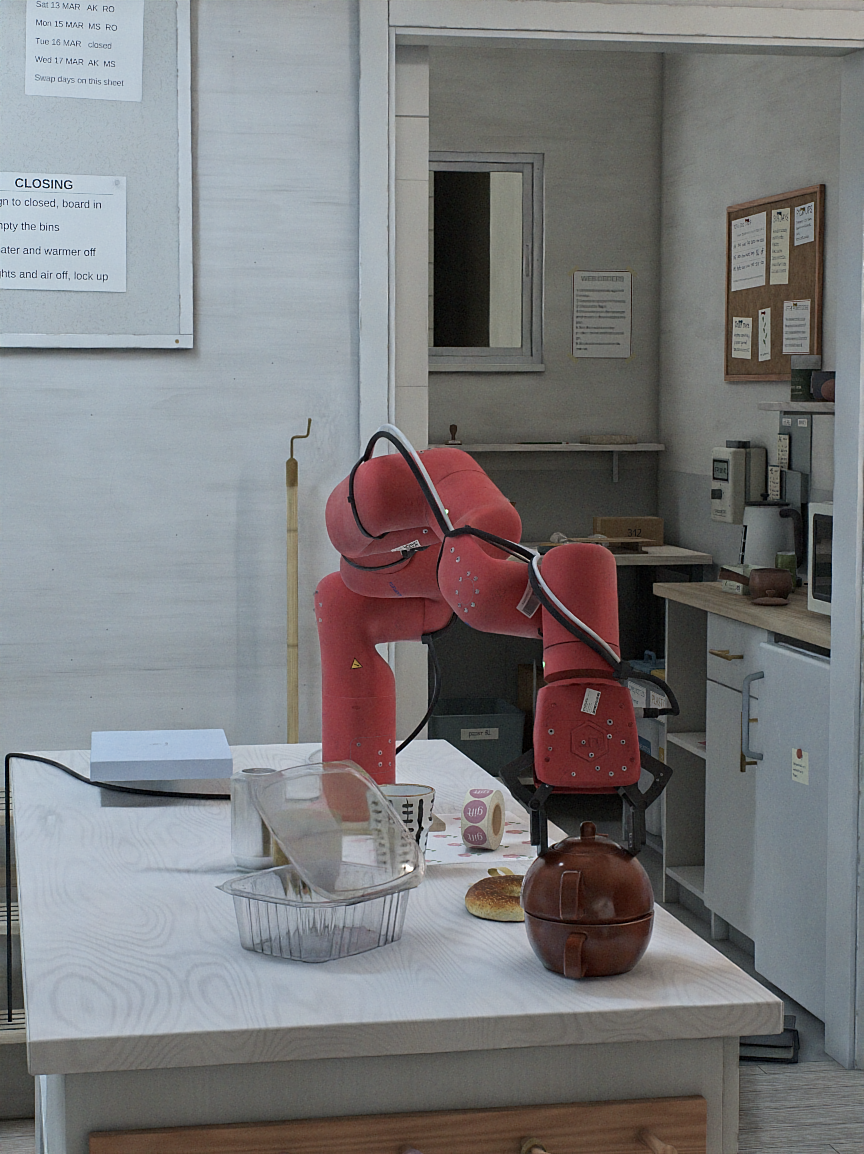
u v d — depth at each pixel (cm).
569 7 426.0
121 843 275.9
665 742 599.5
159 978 213.2
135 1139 196.1
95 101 410.6
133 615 421.5
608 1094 205.6
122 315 414.8
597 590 219.7
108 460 418.1
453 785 316.1
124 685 422.3
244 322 420.7
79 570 418.9
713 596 558.5
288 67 418.2
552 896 212.2
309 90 419.3
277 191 419.8
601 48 438.7
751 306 661.9
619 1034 203.2
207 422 421.0
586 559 220.3
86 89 410.0
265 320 421.4
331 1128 199.3
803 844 485.8
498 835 272.6
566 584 219.8
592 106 745.4
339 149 421.3
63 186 410.7
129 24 410.5
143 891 249.7
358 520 246.9
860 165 442.0
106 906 242.6
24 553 416.7
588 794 762.0
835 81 597.6
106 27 409.8
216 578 423.8
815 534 505.7
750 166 664.3
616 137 747.8
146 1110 197.7
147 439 419.2
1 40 406.6
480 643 753.7
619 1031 203.2
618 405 755.8
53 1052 193.7
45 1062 193.6
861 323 443.0
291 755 341.6
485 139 739.6
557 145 744.3
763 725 509.6
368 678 283.7
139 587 421.2
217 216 418.1
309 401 424.3
